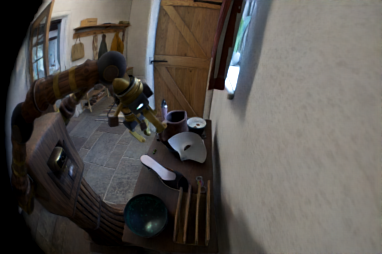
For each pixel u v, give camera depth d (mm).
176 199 468
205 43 1368
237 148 389
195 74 1569
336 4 73
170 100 1712
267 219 183
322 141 111
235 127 434
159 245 310
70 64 1097
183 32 1235
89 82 158
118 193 1017
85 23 954
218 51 328
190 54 1417
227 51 354
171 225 381
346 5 62
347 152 83
